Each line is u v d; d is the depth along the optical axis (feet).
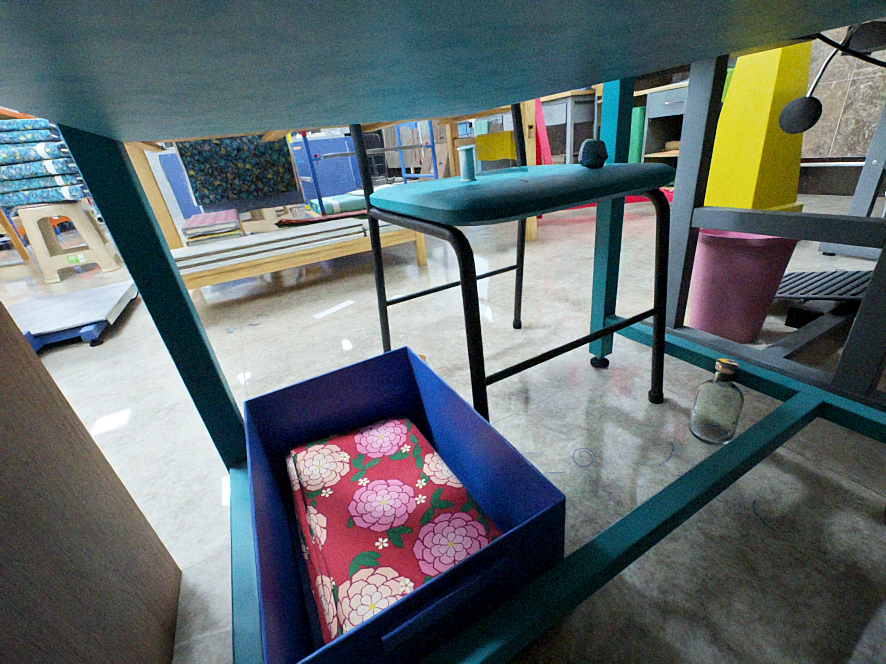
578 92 9.845
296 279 6.202
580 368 3.019
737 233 3.237
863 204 4.250
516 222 8.480
